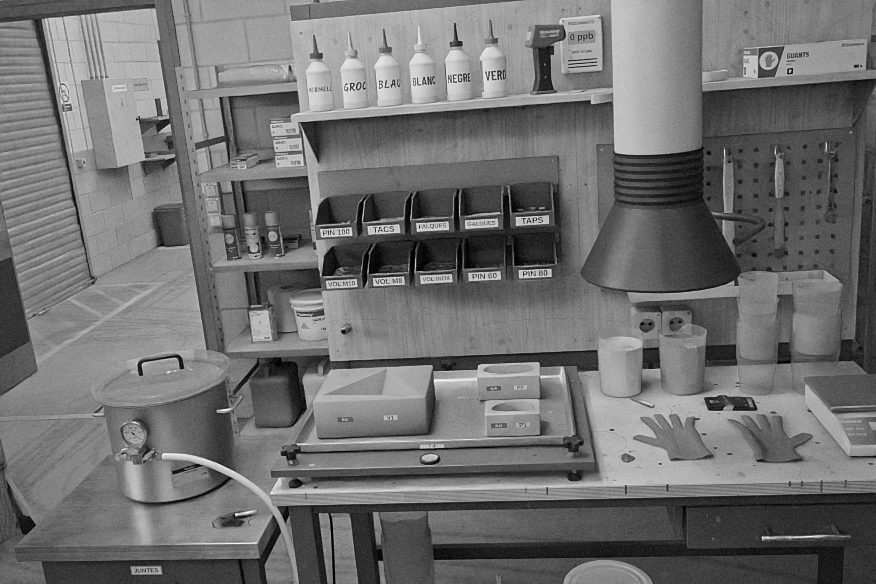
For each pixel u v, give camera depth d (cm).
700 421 188.7
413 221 200.5
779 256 205.3
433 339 228.2
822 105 202.4
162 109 962.6
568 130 209.8
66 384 514.0
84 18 798.7
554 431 178.0
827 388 182.4
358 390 190.5
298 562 179.0
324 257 210.8
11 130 669.3
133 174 883.4
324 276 206.6
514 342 226.2
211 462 194.5
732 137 204.3
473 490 167.6
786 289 202.0
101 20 831.3
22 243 672.2
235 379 435.3
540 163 211.5
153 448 195.6
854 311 215.0
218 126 400.3
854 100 200.6
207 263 364.2
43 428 449.0
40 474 394.7
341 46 209.7
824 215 202.6
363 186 217.5
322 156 217.6
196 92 345.0
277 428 395.0
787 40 199.2
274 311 395.2
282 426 395.0
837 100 201.7
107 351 572.3
